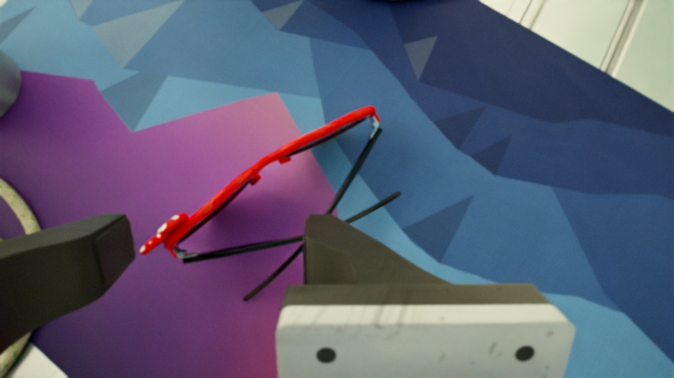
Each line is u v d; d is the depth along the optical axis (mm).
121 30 240
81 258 104
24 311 96
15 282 93
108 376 189
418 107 224
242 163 217
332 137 215
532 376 54
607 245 203
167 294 199
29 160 219
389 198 198
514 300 56
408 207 209
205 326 194
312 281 107
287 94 227
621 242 203
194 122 223
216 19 242
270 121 223
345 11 242
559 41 236
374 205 193
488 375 54
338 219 120
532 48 234
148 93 229
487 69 230
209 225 208
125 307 197
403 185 212
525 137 219
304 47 236
